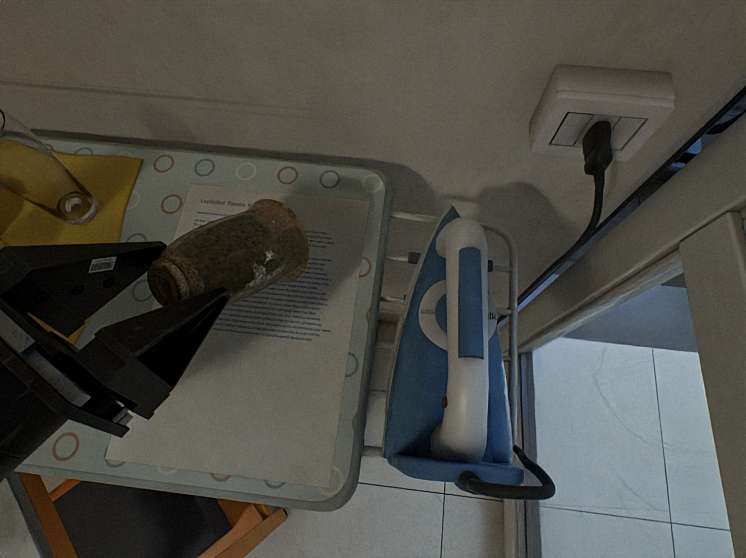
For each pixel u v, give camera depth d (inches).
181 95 18.84
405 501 44.88
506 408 13.98
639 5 12.80
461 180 22.53
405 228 28.60
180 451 15.39
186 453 15.37
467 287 12.23
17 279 9.21
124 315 17.21
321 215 18.71
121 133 22.07
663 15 13.00
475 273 12.41
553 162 20.24
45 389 8.04
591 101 14.49
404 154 20.99
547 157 19.95
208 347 16.71
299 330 16.92
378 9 13.90
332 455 15.31
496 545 43.42
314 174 19.47
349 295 17.41
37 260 9.57
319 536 43.82
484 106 17.37
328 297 17.39
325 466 15.18
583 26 13.63
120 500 36.32
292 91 17.83
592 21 13.44
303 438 15.51
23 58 17.82
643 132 15.56
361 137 20.14
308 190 19.17
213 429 15.65
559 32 13.92
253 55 16.27
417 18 14.04
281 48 15.81
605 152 14.78
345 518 44.37
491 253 30.78
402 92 17.17
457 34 14.42
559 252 29.34
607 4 12.88
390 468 46.00
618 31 13.66
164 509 36.05
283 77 17.15
